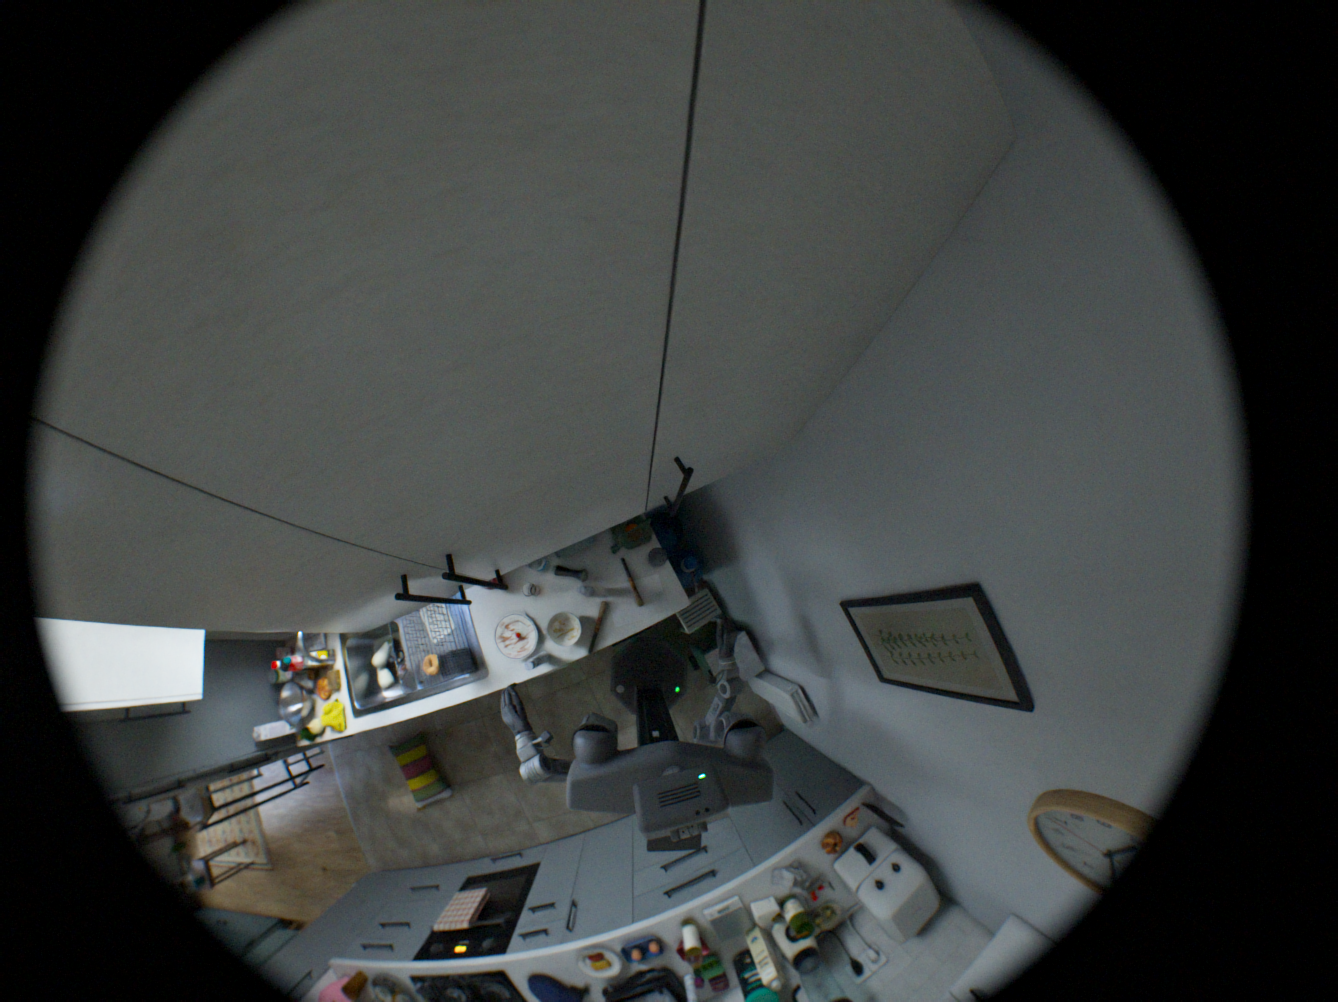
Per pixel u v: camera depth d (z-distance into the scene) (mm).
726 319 204
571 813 1197
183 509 71
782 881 494
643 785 367
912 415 336
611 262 128
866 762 676
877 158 88
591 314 155
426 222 71
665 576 1070
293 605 229
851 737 748
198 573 102
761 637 1315
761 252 151
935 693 375
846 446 495
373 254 69
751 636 1449
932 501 349
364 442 142
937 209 129
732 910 449
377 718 737
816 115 66
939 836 331
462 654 849
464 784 1218
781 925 376
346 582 261
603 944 385
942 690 359
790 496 739
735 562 1291
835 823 599
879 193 114
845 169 97
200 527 86
